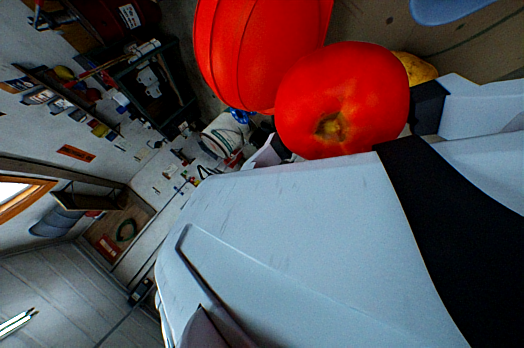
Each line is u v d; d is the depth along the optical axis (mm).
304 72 50
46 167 1317
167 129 2184
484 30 127
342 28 194
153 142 2703
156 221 2589
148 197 2686
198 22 152
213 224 59
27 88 924
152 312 2044
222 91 214
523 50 127
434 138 711
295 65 56
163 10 1117
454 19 77
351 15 175
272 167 60
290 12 139
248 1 126
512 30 123
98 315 1576
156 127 1884
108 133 1795
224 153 543
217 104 2003
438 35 141
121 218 2471
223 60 165
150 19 1130
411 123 50
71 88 1166
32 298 1362
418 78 148
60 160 1425
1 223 1290
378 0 148
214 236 53
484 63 139
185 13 1034
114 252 2275
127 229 2438
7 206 1272
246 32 142
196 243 62
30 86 927
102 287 1901
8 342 1149
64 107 1119
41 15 818
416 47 159
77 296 1591
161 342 1787
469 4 73
